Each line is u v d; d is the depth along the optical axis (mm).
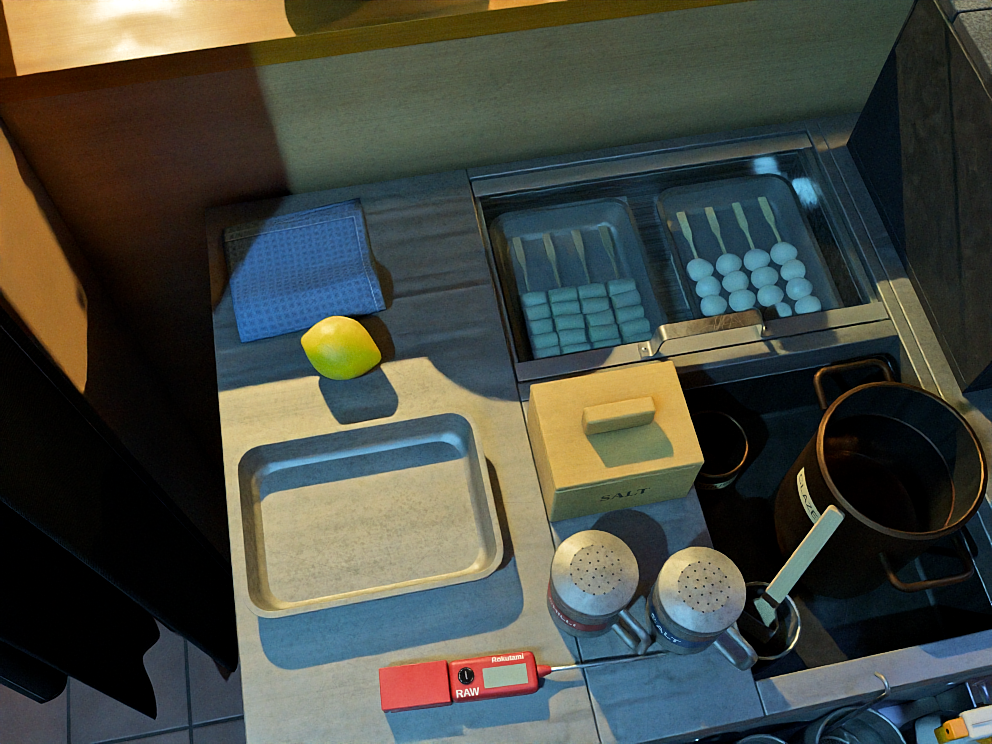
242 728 1619
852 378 1062
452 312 993
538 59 974
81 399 862
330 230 1031
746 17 978
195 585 1277
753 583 932
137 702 1318
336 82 948
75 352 1012
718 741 979
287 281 990
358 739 802
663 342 981
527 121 1050
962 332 937
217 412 1479
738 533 1034
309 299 969
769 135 1109
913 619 994
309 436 895
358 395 948
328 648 836
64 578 1131
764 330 986
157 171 1005
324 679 824
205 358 1339
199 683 1651
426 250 1028
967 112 870
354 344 915
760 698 822
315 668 828
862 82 1101
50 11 900
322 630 843
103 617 1267
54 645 1076
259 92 939
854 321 995
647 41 981
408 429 914
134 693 1312
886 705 1014
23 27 890
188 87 916
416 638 841
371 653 834
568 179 1075
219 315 988
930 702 1033
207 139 980
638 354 974
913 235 994
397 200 1058
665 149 1096
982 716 830
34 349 777
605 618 783
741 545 1028
